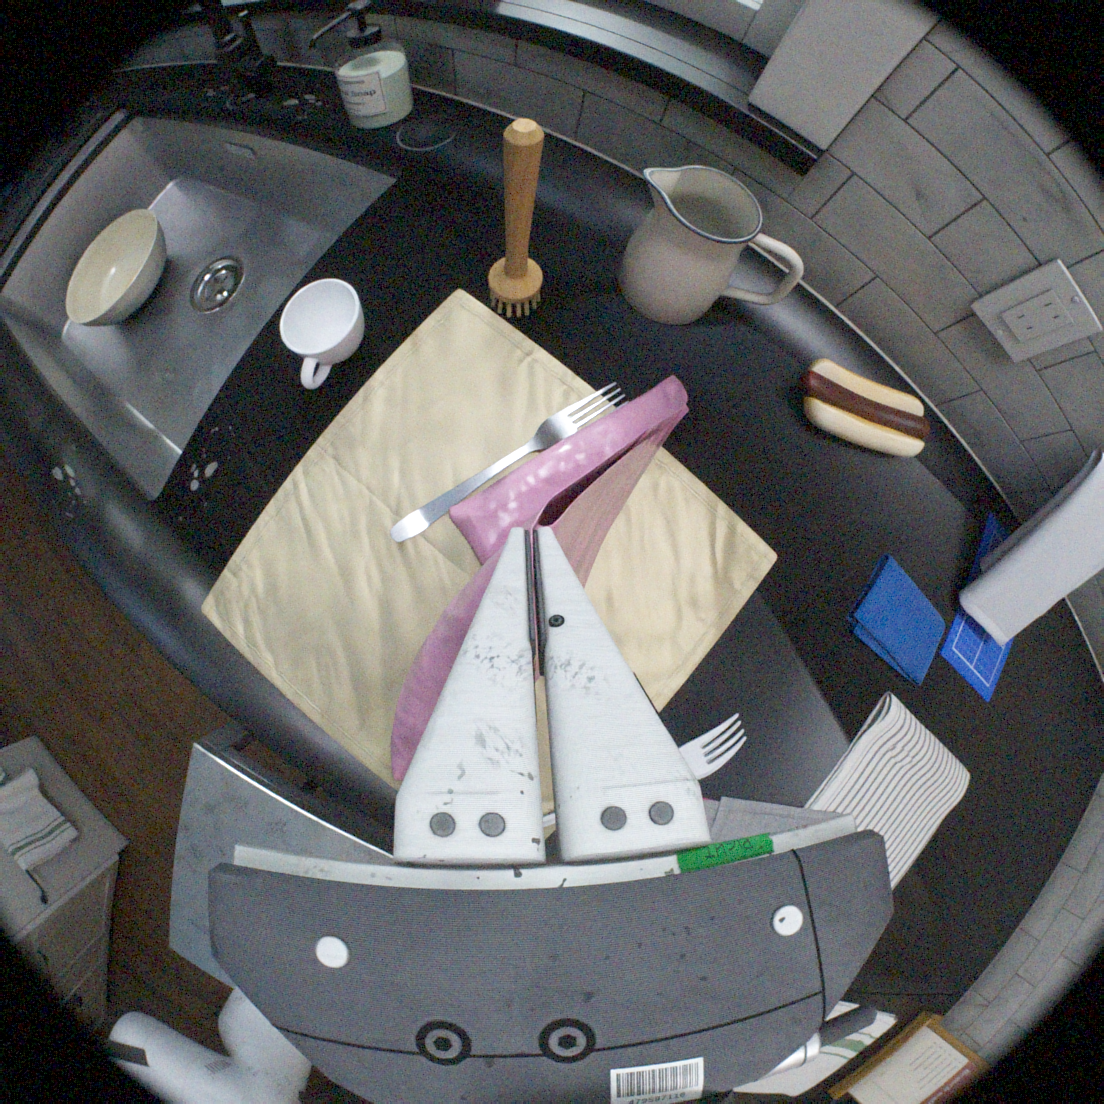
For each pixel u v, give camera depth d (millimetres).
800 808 408
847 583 421
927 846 438
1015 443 368
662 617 403
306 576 377
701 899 68
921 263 292
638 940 63
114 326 581
